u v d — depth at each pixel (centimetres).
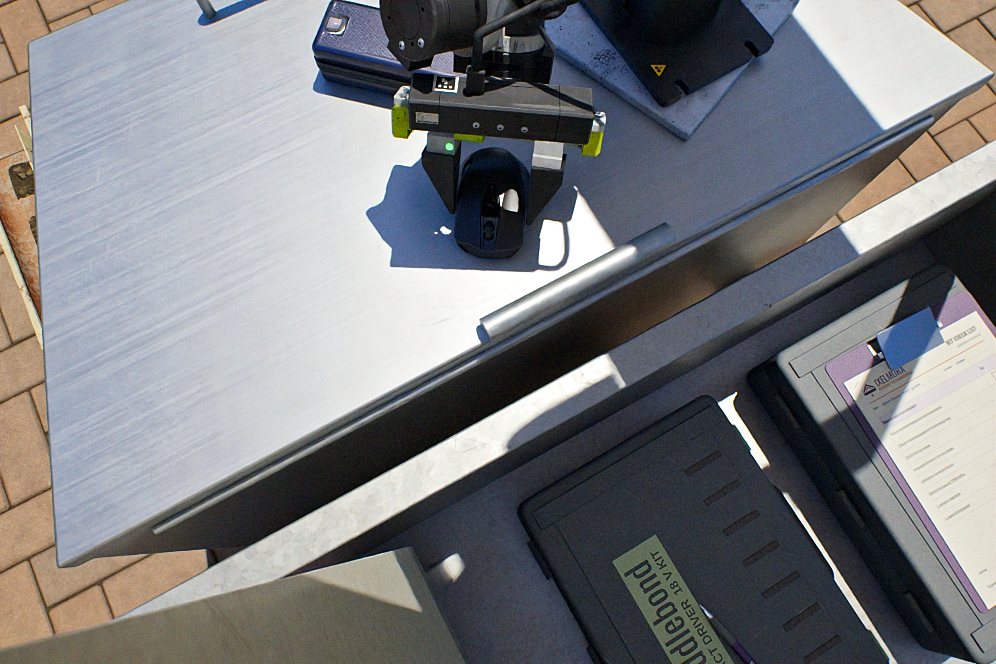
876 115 62.7
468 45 44.8
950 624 77.0
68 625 135.5
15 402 147.6
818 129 62.2
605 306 69.7
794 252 68.6
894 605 87.0
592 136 52.2
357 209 59.5
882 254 83.6
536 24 43.4
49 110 61.8
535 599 87.4
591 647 79.5
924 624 80.8
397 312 56.9
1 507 141.5
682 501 79.9
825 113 62.7
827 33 65.2
